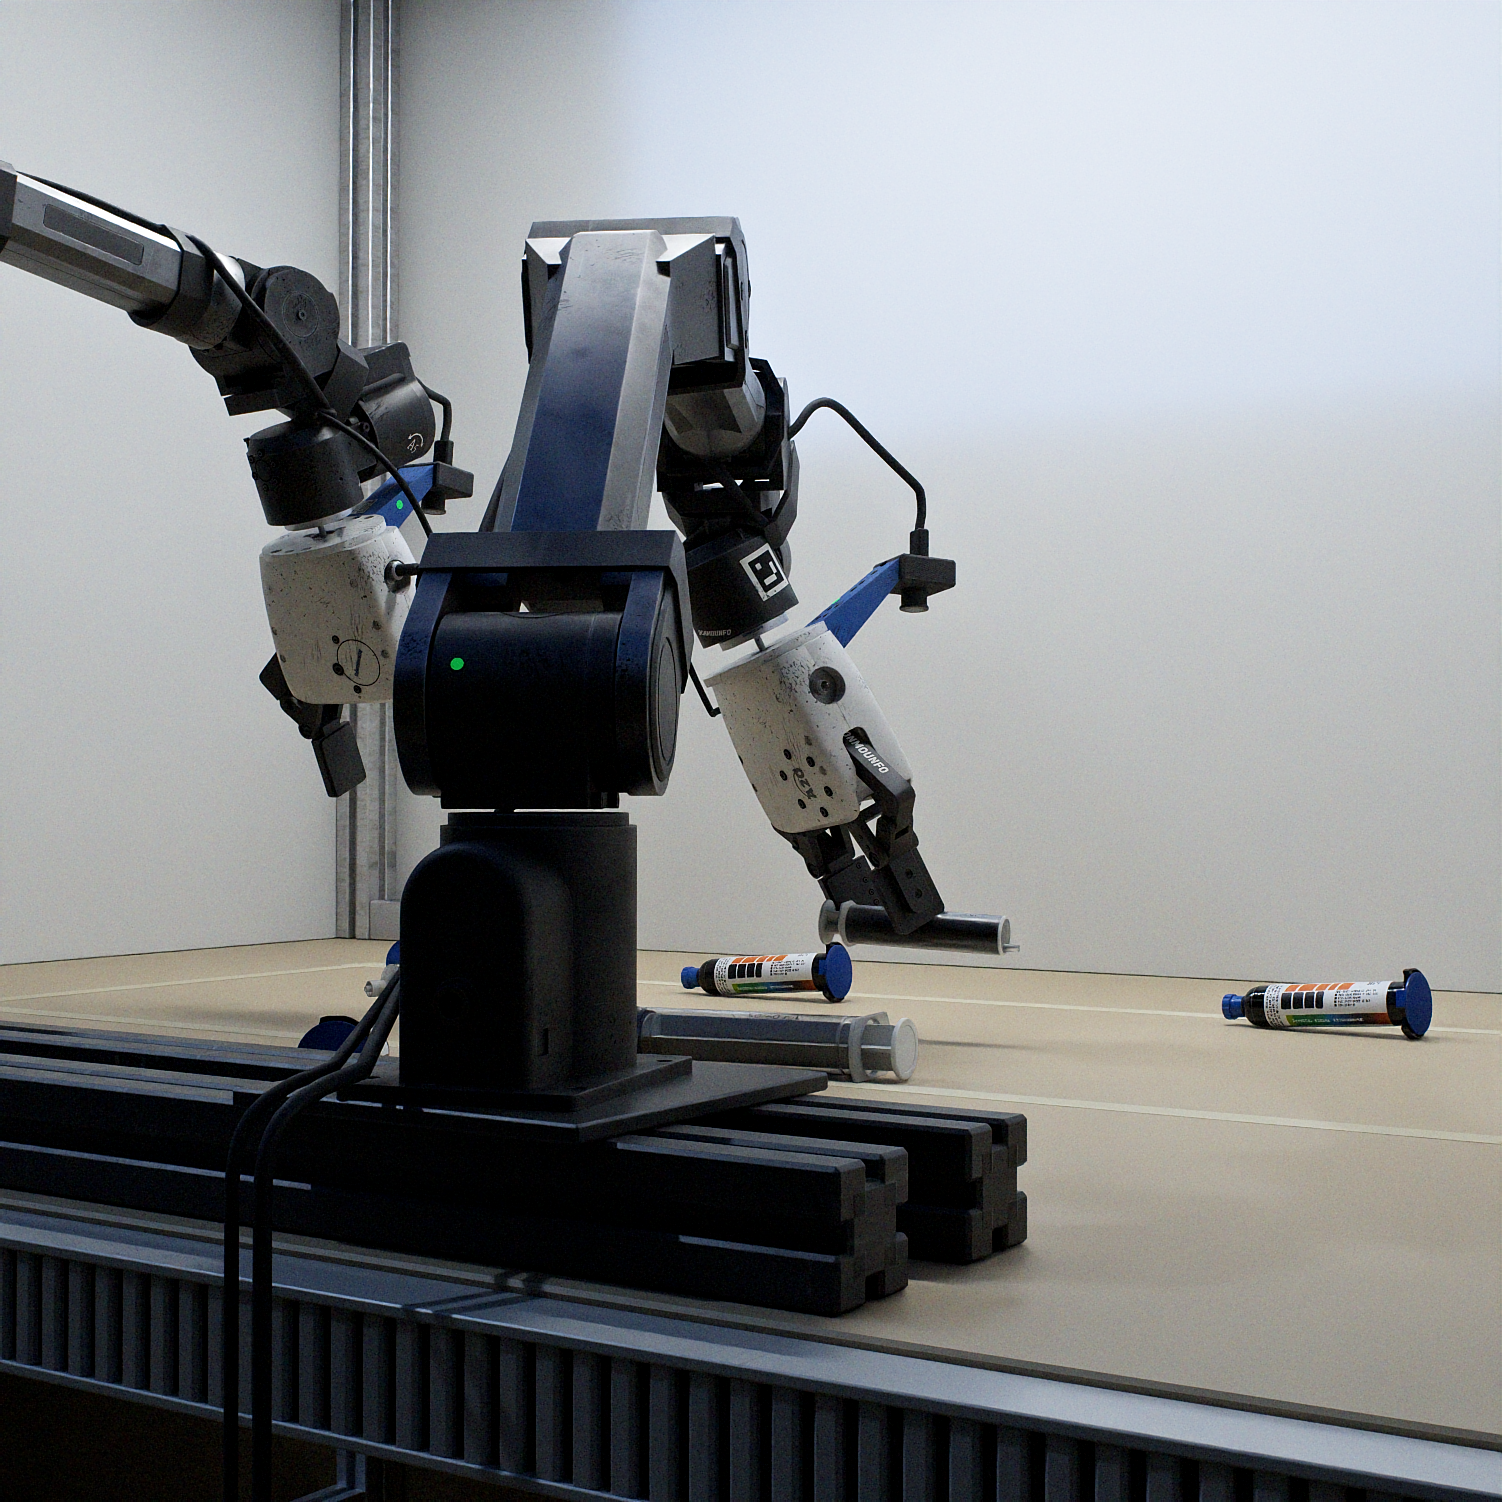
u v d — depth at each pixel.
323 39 2.034
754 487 1.197
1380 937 1.546
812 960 1.443
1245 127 1.610
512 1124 0.635
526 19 1.981
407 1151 0.671
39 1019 1.331
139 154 1.849
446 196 2.030
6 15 1.736
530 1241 0.644
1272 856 1.590
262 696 1.962
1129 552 1.655
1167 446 1.639
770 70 1.837
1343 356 1.567
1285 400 1.590
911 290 1.760
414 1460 0.611
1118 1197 0.761
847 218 1.794
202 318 1.225
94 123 1.809
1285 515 1.589
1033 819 1.694
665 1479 0.566
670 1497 0.565
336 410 1.280
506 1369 0.595
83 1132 0.761
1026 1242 0.686
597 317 0.822
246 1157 0.718
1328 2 1.577
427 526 1.265
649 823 1.893
